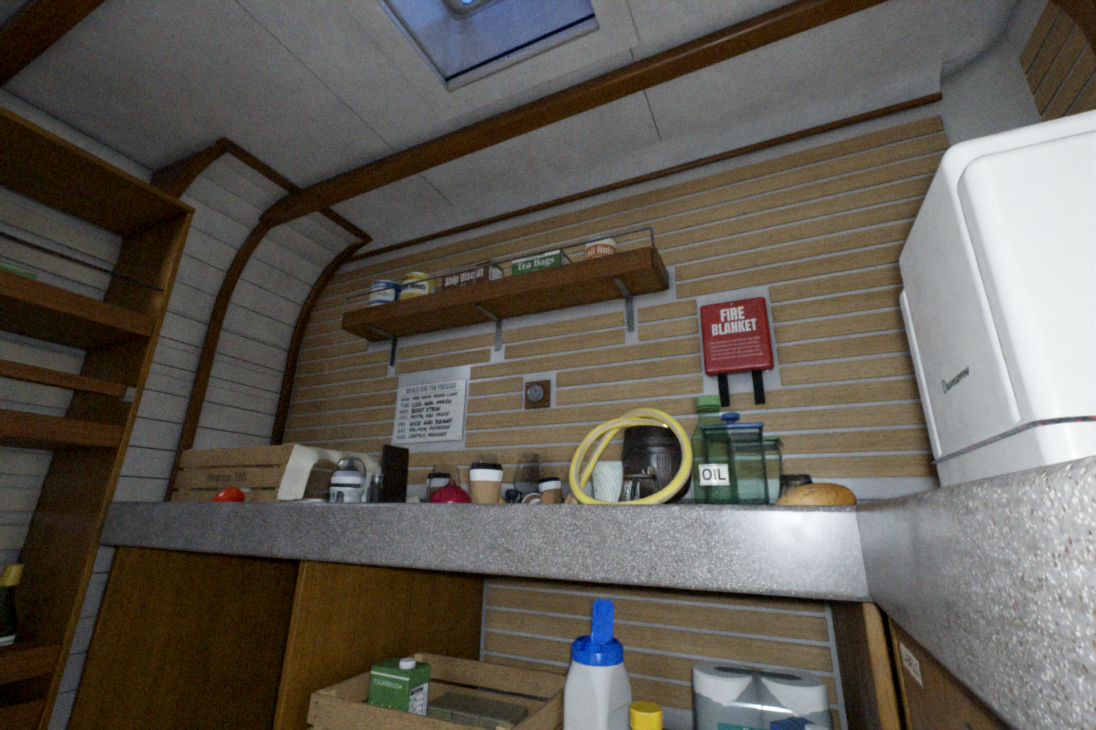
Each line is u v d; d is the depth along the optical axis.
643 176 1.565
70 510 1.224
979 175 0.336
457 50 1.372
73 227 1.454
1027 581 0.158
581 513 0.660
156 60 1.256
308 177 1.686
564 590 1.312
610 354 1.448
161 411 1.609
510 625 1.344
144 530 1.074
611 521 0.639
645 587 1.223
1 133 1.136
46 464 1.334
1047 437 0.286
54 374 1.116
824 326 1.217
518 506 0.704
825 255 1.268
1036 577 0.152
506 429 1.534
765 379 1.245
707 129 1.449
